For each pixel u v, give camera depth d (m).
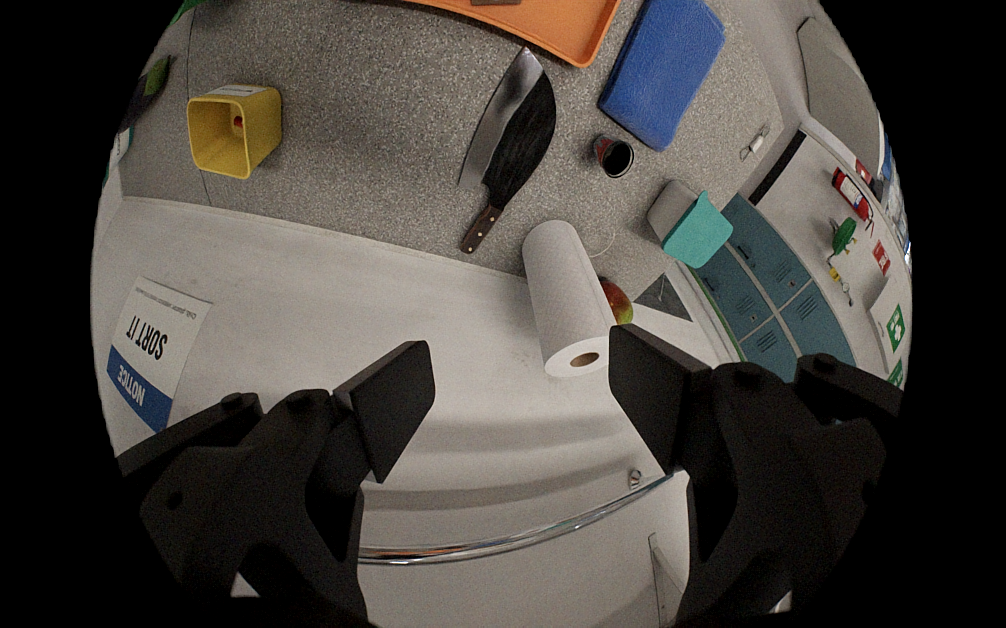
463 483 0.244
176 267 0.168
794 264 0.771
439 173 0.319
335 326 0.285
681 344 0.711
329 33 0.154
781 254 0.858
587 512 0.211
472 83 0.235
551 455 0.309
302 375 0.229
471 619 0.147
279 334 0.238
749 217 1.077
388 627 0.113
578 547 0.236
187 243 0.196
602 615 0.174
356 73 0.199
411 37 0.185
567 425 0.350
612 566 0.226
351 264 0.353
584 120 0.277
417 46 0.194
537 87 0.238
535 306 0.351
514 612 0.164
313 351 0.252
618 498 0.234
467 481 0.247
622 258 0.491
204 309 0.182
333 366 0.255
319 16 0.133
